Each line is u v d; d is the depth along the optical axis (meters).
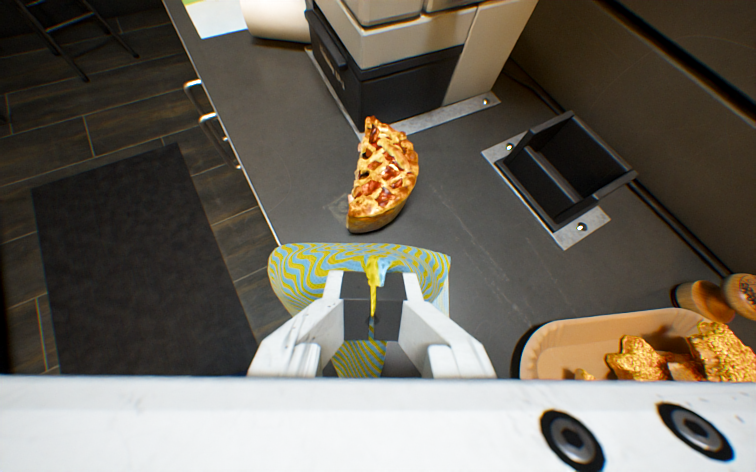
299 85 0.319
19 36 1.501
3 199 1.141
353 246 0.180
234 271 1.114
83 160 1.245
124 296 1.036
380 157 0.231
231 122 0.289
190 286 1.073
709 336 0.184
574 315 0.241
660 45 0.248
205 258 1.120
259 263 1.136
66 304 1.007
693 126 0.247
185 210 1.193
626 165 0.238
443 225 0.264
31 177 1.191
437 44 0.238
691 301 0.239
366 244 0.198
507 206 0.280
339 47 0.250
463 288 0.241
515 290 0.245
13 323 0.972
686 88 0.240
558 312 0.241
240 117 0.293
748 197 0.237
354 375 0.172
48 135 1.279
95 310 1.009
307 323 0.065
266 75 0.320
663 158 0.275
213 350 0.994
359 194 0.217
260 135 0.286
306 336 0.063
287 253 0.200
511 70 0.365
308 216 0.255
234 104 0.299
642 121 0.276
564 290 0.249
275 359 0.055
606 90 0.291
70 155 1.249
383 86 0.251
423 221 0.264
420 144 0.301
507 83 0.354
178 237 1.144
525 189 0.280
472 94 0.327
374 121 0.244
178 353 0.980
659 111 0.262
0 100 1.329
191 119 1.390
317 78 0.326
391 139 0.240
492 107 0.334
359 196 0.218
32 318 0.983
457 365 0.057
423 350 0.073
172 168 1.267
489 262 0.253
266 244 1.171
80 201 1.165
